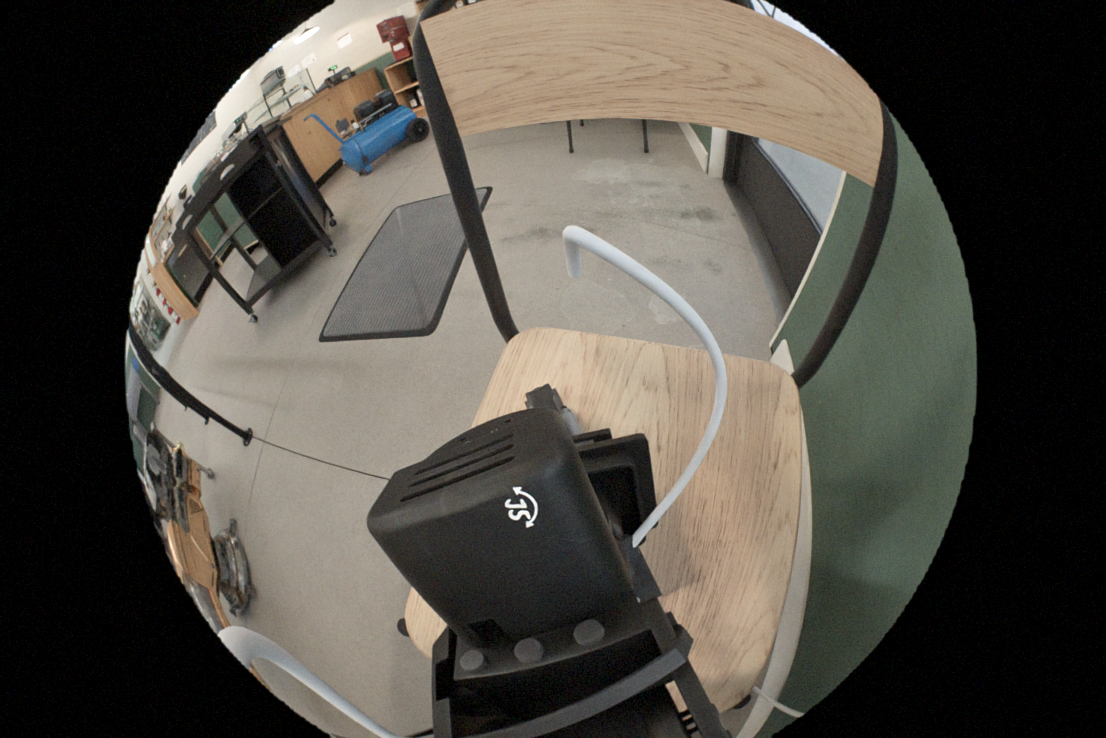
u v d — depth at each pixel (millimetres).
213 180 611
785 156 1347
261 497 830
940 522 103
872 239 158
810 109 121
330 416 945
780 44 86
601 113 198
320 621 598
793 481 248
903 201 197
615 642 64
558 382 345
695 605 216
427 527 64
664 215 1142
